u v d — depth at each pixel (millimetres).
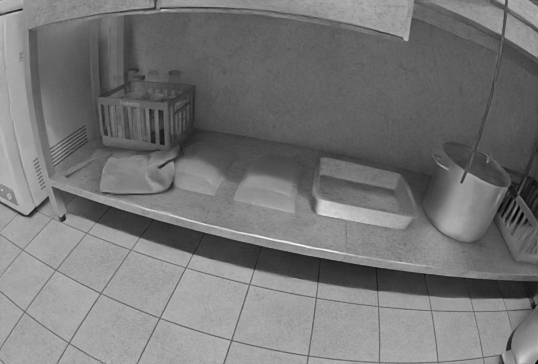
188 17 1051
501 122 951
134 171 912
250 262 929
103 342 605
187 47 1119
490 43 768
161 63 1175
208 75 1167
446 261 698
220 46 1094
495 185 642
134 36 1128
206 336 686
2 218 883
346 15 435
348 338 707
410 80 996
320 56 1038
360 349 674
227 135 1224
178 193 859
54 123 977
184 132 1121
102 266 822
